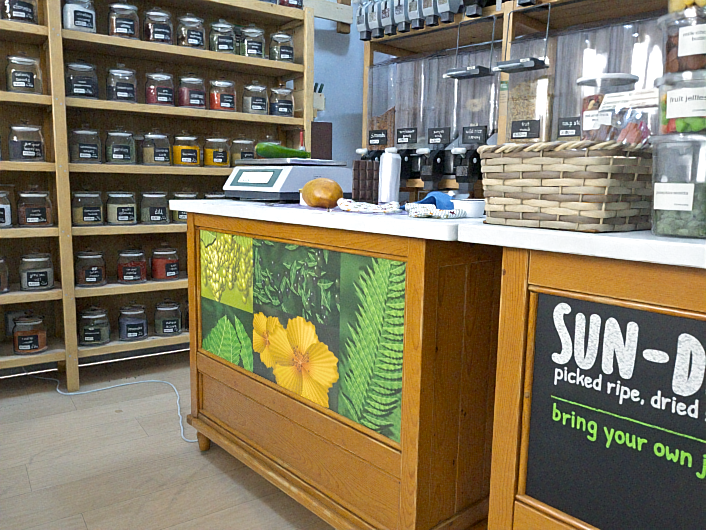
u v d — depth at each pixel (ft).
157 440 6.492
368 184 4.684
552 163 2.868
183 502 5.260
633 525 2.855
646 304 2.702
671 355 2.660
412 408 3.739
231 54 8.652
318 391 4.579
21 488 5.442
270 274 4.963
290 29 9.909
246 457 5.340
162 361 9.290
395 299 3.853
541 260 3.072
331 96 10.962
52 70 7.278
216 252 5.650
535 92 8.275
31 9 7.204
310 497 4.666
